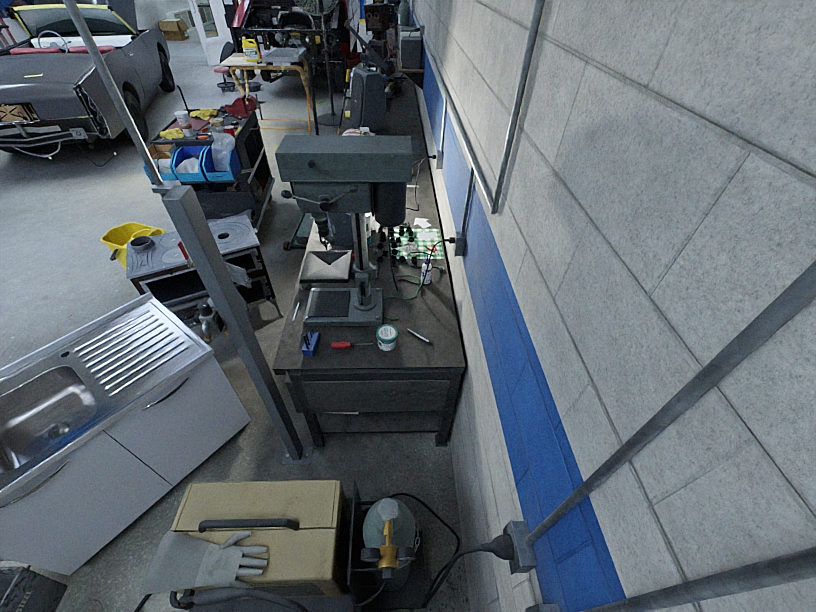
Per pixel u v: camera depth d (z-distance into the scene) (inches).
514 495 40.97
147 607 64.66
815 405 11.72
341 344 66.10
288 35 276.08
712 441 15.51
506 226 43.15
